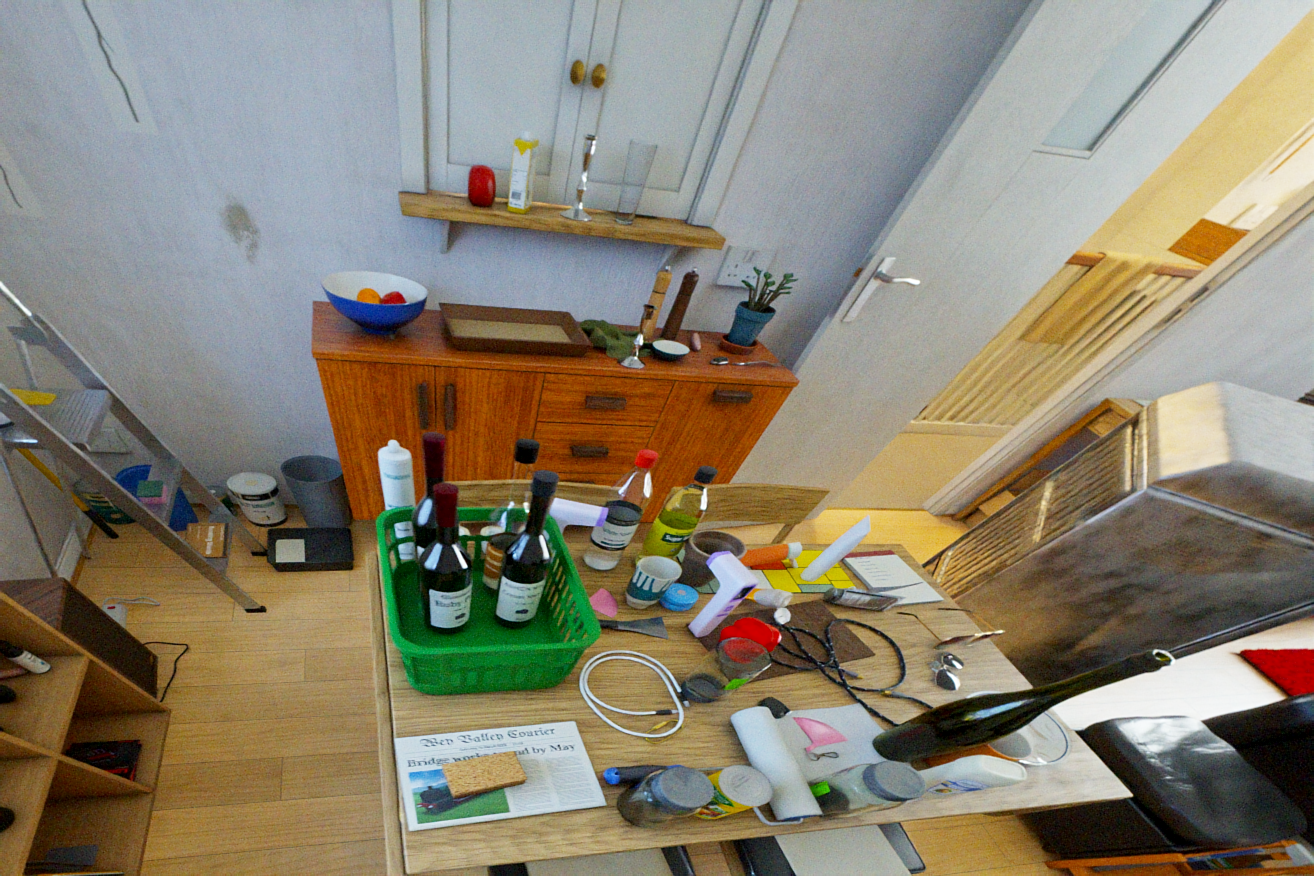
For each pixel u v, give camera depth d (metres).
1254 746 1.637
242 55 0.964
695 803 0.534
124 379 1.500
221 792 1.348
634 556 0.947
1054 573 1.281
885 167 1.228
